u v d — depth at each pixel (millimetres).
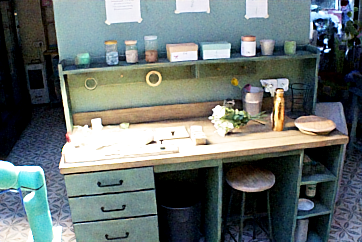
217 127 2241
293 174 2275
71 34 2290
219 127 2246
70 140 2221
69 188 1983
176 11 2335
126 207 2075
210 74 2479
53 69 5844
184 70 2444
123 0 2265
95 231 2101
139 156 2006
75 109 2461
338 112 2892
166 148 2065
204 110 2559
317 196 2518
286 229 2439
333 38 4305
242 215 2292
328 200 2372
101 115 2463
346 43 4096
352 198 3115
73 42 2309
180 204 2662
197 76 2311
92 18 2276
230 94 2588
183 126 2373
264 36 2479
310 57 2367
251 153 2063
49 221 1461
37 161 4090
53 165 3985
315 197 2508
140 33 2353
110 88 2448
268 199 2319
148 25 2343
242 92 2460
